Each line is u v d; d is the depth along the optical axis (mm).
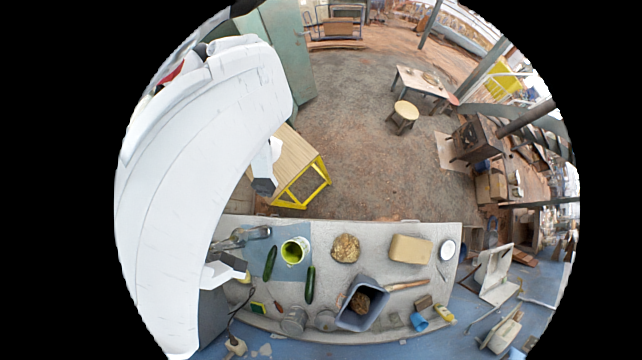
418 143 1459
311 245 542
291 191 1417
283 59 659
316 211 1408
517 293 336
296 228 544
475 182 1433
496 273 677
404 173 1436
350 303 500
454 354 231
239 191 1117
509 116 561
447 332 391
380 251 543
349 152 1443
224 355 169
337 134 1454
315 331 493
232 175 58
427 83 1034
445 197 1427
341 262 540
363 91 1496
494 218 1381
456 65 1644
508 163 1001
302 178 1425
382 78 1519
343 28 1185
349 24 1061
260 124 70
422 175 1437
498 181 1018
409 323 522
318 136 1452
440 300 529
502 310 309
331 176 1428
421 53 1619
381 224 549
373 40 1621
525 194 1461
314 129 1457
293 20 296
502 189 997
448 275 537
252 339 342
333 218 1406
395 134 1461
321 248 542
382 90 1502
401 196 1423
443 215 1416
